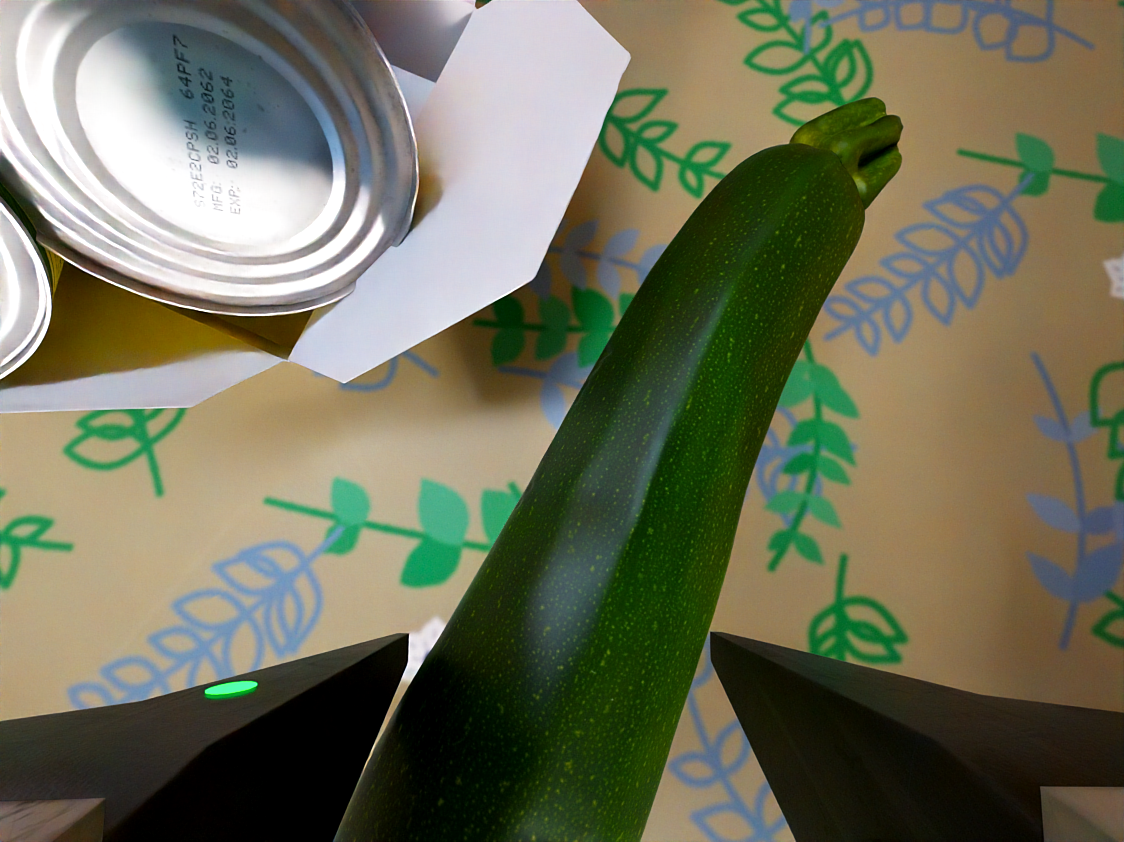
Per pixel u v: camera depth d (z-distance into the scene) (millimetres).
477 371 154
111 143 77
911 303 158
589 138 89
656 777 70
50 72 68
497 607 72
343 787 60
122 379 100
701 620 72
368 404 152
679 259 82
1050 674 142
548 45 107
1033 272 160
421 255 106
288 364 154
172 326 117
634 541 68
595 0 173
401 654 83
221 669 141
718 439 73
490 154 106
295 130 87
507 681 65
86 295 116
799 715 57
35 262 81
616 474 72
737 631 143
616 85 89
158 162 81
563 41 104
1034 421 153
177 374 106
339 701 58
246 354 117
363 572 145
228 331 129
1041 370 155
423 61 161
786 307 76
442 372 154
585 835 60
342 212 102
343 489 148
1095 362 156
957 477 150
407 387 153
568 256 160
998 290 159
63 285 117
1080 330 157
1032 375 155
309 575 145
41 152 74
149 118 77
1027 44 172
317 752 53
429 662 77
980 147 166
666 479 70
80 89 71
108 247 87
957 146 166
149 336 112
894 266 160
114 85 72
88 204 81
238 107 81
